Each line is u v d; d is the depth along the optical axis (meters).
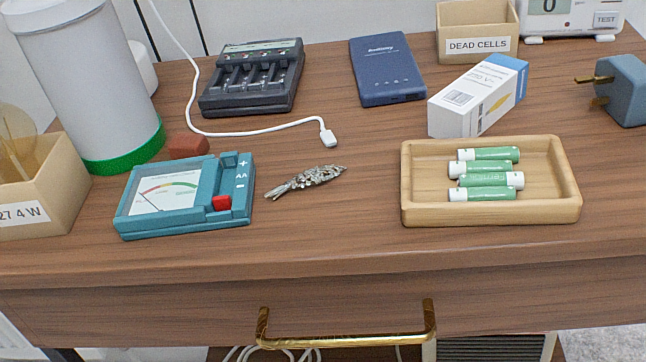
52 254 0.417
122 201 0.420
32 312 0.465
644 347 1.068
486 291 0.413
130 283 0.406
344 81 0.565
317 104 0.537
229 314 0.448
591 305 0.421
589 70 0.517
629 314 0.429
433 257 0.369
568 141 0.436
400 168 0.440
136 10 0.651
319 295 0.424
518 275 0.398
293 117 0.524
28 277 0.409
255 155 0.483
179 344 0.486
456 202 0.369
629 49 0.539
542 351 0.779
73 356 0.547
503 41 0.535
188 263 0.389
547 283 0.404
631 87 0.413
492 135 0.457
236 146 0.499
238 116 0.541
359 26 0.655
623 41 0.554
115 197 0.464
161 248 0.405
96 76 0.432
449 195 0.380
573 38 0.572
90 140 0.465
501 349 0.779
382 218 0.397
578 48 0.554
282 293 0.425
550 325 0.442
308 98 0.548
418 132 0.475
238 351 0.967
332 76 0.578
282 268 0.384
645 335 1.089
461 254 0.366
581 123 0.452
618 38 0.560
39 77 0.431
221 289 0.425
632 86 0.411
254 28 0.663
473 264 0.373
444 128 0.448
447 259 0.370
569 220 0.362
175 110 0.569
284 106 0.522
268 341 0.411
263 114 0.537
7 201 0.407
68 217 0.436
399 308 0.432
